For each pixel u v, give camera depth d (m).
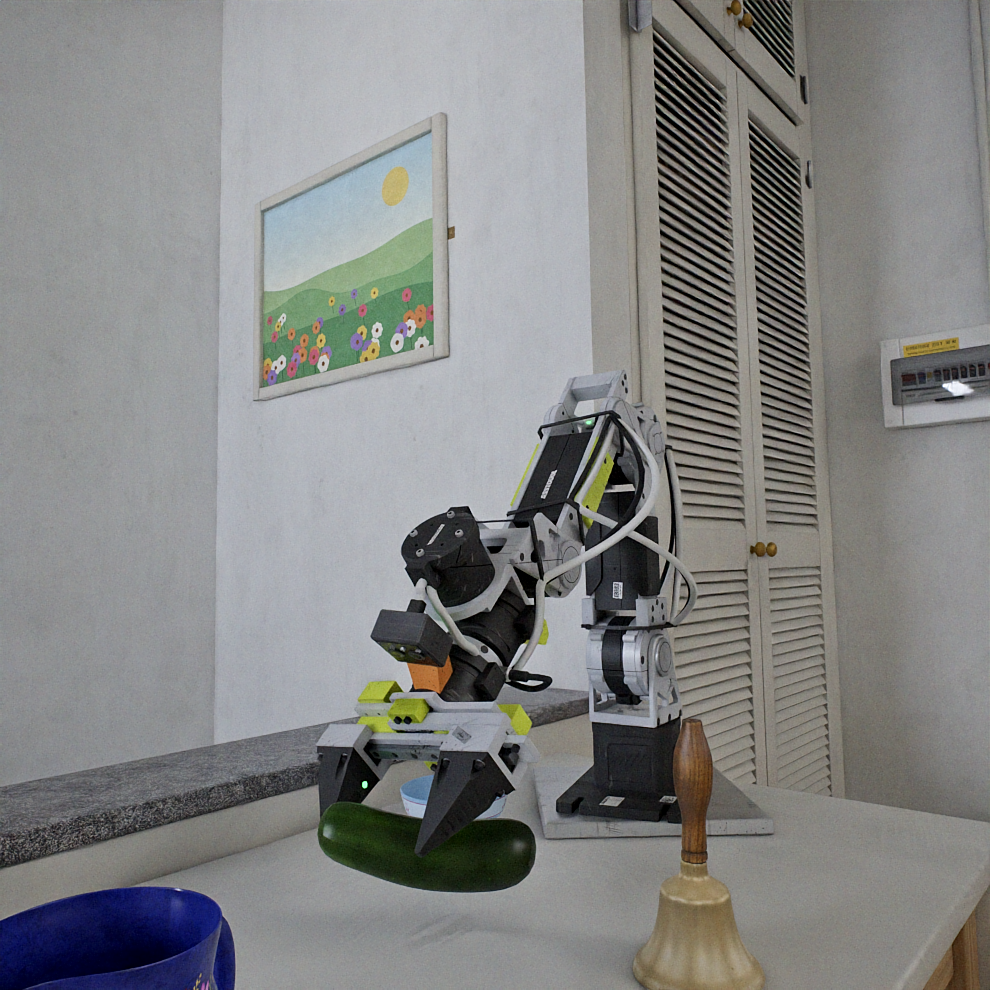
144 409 1.913
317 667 1.753
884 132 2.129
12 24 1.749
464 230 1.545
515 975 0.535
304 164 1.881
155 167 1.975
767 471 1.829
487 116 1.523
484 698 0.629
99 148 1.874
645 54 1.510
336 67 1.824
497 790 0.545
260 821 0.826
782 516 1.872
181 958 0.310
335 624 1.722
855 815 0.853
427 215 1.602
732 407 1.718
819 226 2.224
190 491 1.987
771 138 2.003
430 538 0.639
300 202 1.871
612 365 1.390
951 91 2.032
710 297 1.677
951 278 2.010
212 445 2.039
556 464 0.806
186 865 0.764
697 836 0.534
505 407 1.457
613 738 0.877
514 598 0.681
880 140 2.134
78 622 1.769
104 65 1.896
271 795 0.827
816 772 1.929
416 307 1.607
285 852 0.772
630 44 1.507
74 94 1.839
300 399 1.842
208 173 2.082
